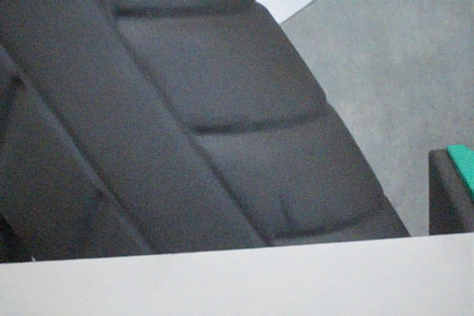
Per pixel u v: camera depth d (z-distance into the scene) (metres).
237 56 0.091
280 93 0.094
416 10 1.303
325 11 1.246
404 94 1.297
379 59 1.280
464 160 0.112
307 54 1.237
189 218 0.091
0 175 0.092
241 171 0.092
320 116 0.099
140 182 0.090
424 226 1.313
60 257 0.095
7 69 0.086
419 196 1.309
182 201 0.091
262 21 0.095
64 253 0.095
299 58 0.099
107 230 0.092
